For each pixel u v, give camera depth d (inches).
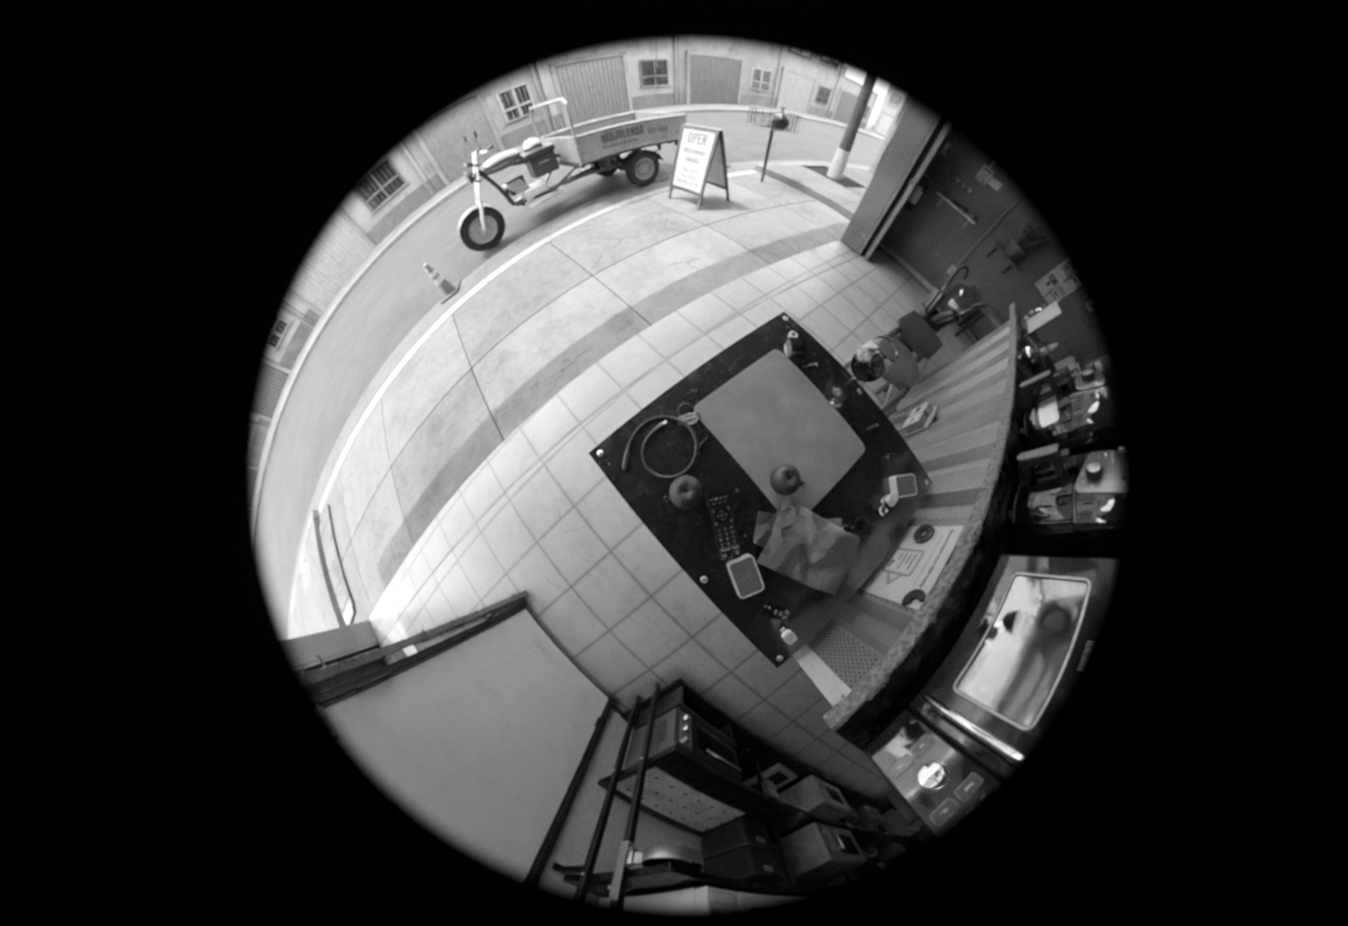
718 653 45.82
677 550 20.96
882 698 10.23
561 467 52.10
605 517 50.44
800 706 42.93
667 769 22.68
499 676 27.34
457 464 52.20
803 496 21.65
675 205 69.92
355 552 46.55
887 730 8.87
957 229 36.29
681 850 8.11
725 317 58.57
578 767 22.51
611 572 48.62
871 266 65.60
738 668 45.16
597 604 47.45
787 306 59.74
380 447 53.26
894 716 9.84
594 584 48.16
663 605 47.60
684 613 47.34
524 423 53.81
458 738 13.82
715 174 60.05
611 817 17.21
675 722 30.95
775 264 63.03
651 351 56.67
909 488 20.86
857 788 34.89
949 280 31.98
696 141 44.57
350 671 25.07
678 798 21.19
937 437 29.13
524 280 62.77
